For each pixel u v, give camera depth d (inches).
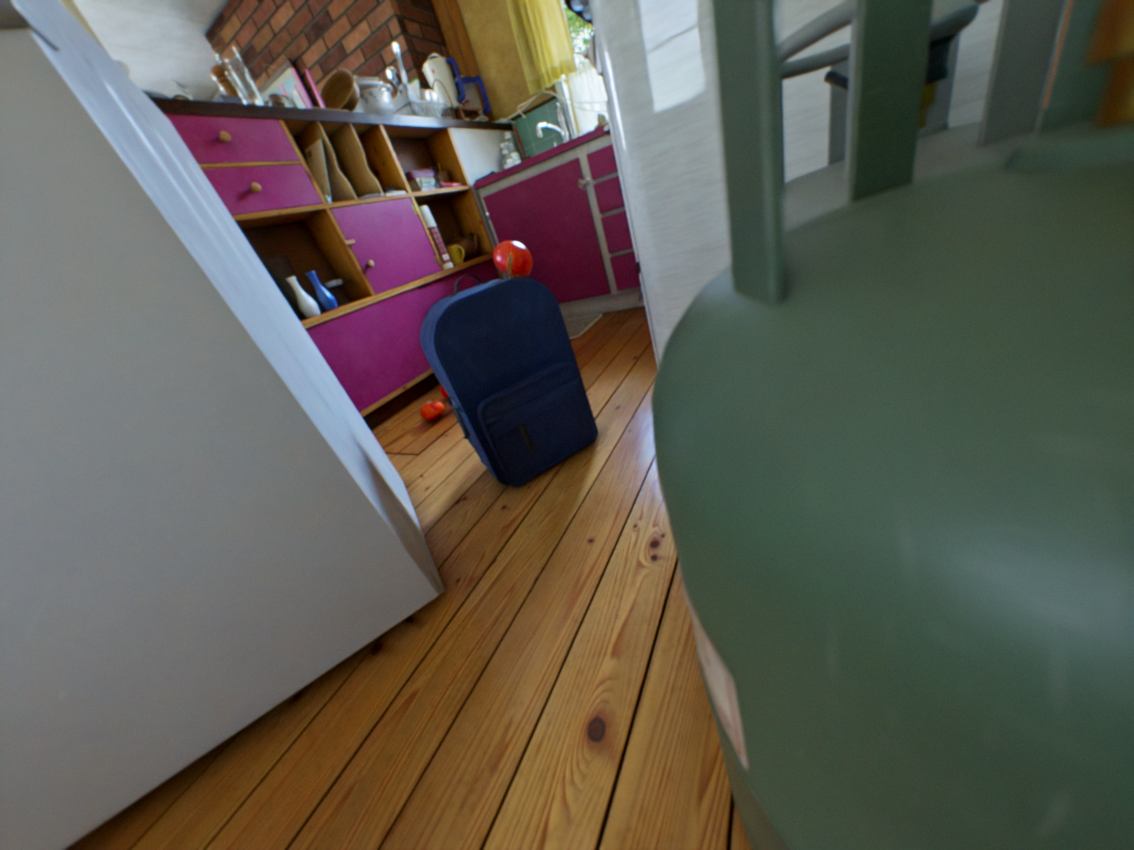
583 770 16.36
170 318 14.28
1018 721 2.19
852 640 2.89
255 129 47.92
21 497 13.56
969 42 18.09
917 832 3.35
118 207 12.91
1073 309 2.38
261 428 16.67
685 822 14.18
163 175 17.39
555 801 15.74
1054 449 2.11
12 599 14.13
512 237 83.17
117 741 17.04
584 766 16.47
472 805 16.41
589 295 83.19
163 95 41.34
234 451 16.39
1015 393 2.32
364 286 60.64
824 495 2.95
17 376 12.77
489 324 30.96
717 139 23.48
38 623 14.67
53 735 15.82
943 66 11.83
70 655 15.41
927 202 4.71
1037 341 2.37
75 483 14.16
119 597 15.72
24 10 11.12
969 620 2.30
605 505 30.47
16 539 13.77
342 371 57.11
